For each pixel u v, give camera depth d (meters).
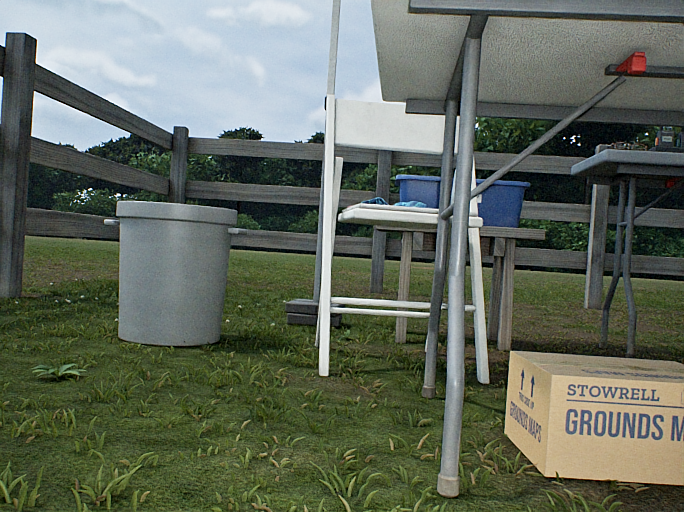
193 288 2.004
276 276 6.178
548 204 5.058
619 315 4.491
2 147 3.000
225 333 2.348
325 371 1.693
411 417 1.270
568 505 0.911
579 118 1.513
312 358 1.864
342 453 1.072
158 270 1.971
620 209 2.545
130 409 1.252
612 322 3.899
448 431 0.910
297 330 2.554
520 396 1.177
